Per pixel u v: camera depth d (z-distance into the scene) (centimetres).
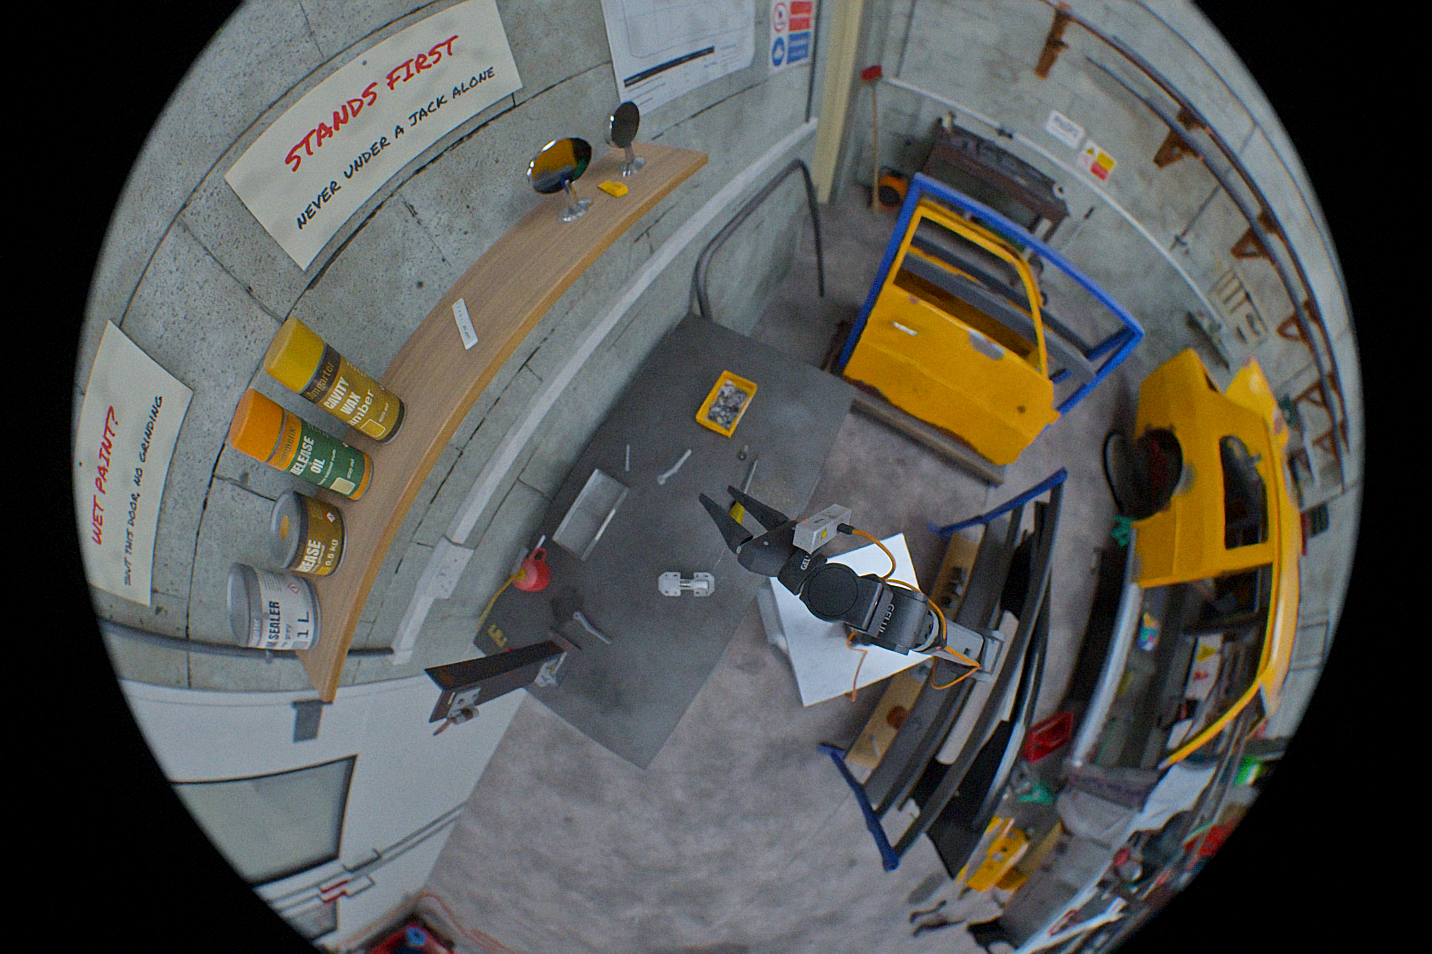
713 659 79.4
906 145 228.5
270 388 22.9
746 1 51.2
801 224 205.3
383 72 15.4
